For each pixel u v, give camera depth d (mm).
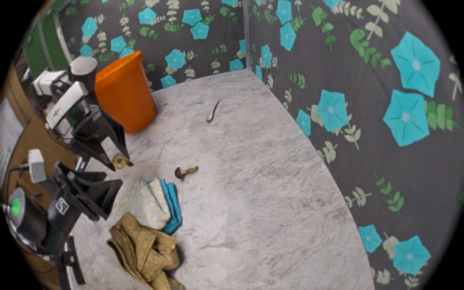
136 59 352
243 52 682
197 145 445
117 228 216
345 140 267
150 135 497
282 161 386
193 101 599
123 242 212
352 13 118
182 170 394
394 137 138
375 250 160
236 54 684
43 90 127
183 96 637
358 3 91
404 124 112
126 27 394
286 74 433
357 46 152
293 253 240
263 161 391
